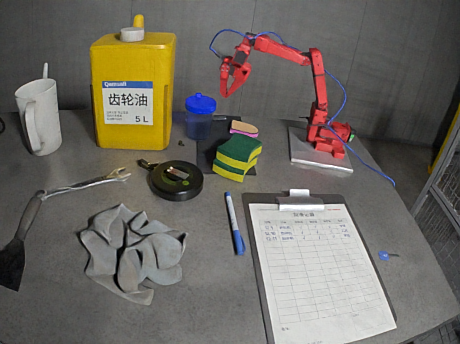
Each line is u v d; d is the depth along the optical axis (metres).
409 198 2.061
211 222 0.506
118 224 0.458
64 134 0.661
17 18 1.644
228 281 0.413
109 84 0.539
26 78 2.009
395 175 2.308
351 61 2.278
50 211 0.457
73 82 2.135
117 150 0.636
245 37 0.587
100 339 0.300
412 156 2.669
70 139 0.647
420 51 2.210
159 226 0.442
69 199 0.491
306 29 2.089
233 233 0.482
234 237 0.475
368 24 2.060
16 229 0.403
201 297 0.385
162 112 0.598
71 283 0.357
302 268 0.443
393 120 2.694
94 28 1.889
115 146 0.631
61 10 1.726
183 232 0.462
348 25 2.070
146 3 1.842
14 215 0.426
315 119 0.679
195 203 0.538
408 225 0.555
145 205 0.514
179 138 0.708
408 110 2.629
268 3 1.941
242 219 0.521
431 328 0.343
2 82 1.962
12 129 0.650
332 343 0.334
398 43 2.166
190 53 2.143
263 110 2.519
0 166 0.521
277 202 0.560
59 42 1.892
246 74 0.646
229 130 0.763
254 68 2.273
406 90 2.479
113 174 0.557
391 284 0.426
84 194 0.509
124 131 0.611
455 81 2.417
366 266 0.453
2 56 1.810
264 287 0.408
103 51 0.495
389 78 2.393
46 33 1.812
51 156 0.583
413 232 0.538
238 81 0.665
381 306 0.385
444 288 0.412
